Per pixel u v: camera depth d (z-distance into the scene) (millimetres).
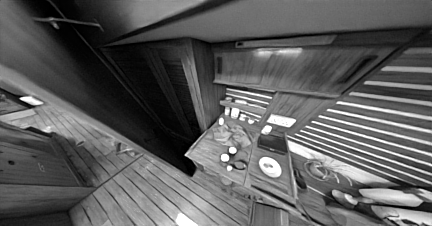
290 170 446
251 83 465
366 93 366
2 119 1812
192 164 1075
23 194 547
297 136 667
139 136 369
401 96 324
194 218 709
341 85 319
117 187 876
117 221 693
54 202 664
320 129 546
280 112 587
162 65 446
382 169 481
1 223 500
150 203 781
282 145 535
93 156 1152
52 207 664
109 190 856
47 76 162
